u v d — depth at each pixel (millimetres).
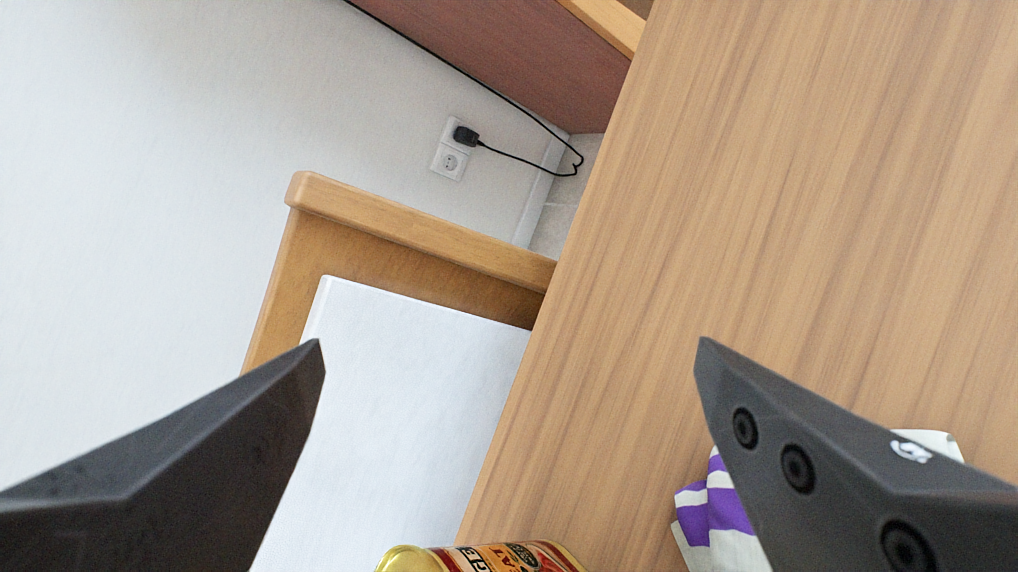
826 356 224
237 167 1073
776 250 250
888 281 216
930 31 231
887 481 74
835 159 243
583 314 316
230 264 1101
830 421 88
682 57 317
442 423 422
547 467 304
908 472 75
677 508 237
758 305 249
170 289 1048
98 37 913
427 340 395
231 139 1058
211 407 93
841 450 81
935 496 65
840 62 253
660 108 318
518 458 320
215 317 1104
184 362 1087
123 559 71
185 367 1090
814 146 251
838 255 232
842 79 250
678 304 276
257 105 1072
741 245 262
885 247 220
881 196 226
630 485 268
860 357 216
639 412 275
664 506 253
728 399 110
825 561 85
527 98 1363
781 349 237
